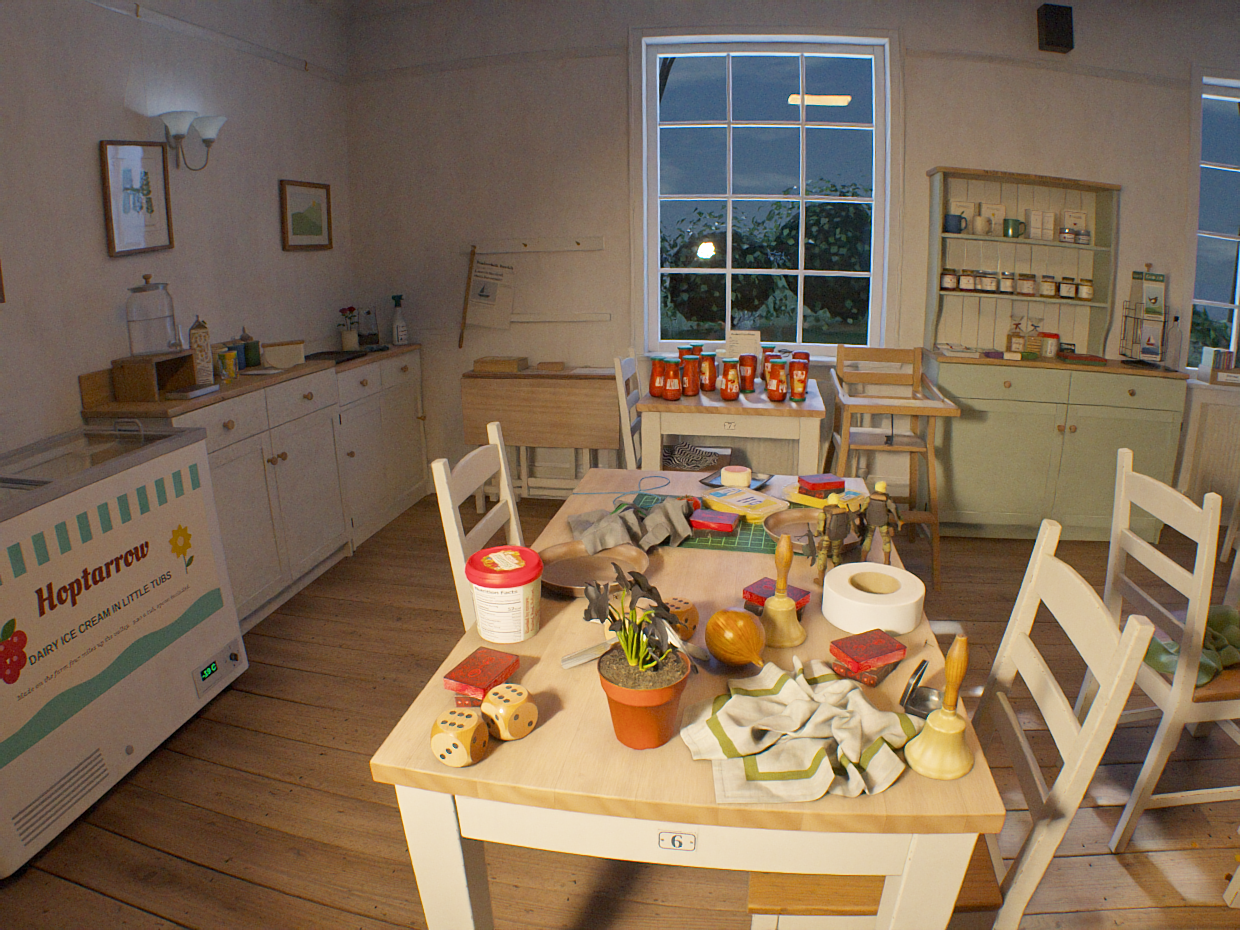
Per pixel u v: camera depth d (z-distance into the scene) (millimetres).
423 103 3527
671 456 3024
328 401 2956
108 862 1367
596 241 3577
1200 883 1262
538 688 923
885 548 1265
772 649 1012
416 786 765
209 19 2433
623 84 3349
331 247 3568
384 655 2398
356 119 3604
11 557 1285
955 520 3315
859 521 1291
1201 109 2824
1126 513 1505
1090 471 3138
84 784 1450
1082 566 2984
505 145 3527
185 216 2527
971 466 3239
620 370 2863
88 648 1505
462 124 3529
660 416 2736
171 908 1275
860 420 3620
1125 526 1514
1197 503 3285
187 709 1863
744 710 836
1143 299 2953
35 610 1348
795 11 3108
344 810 1656
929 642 1011
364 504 3379
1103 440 3087
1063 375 3038
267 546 2582
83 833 1441
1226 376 3143
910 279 3384
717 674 953
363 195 3719
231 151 2740
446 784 756
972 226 3192
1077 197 3101
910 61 3083
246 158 2848
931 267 3259
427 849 816
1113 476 3122
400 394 3726
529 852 1555
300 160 3252
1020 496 3234
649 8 3216
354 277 3859
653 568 1289
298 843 1527
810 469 2682
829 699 813
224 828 1541
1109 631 800
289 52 3012
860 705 806
